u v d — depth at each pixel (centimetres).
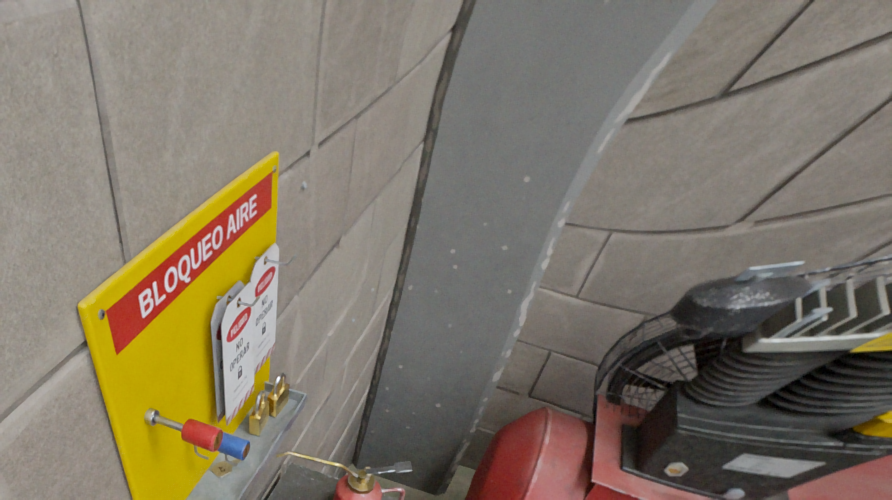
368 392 188.8
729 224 124.8
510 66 105.6
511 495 127.8
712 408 102.9
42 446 39.0
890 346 90.5
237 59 42.1
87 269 36.4
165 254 42.3
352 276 105.4
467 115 113.2
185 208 44.3
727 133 117.6
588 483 120.0
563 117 106.9
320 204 73.9
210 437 45.7
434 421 181.1
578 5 99.9
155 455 53.3
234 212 49.8
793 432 97.5
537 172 114.3
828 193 120.7
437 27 95.6
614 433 121.7
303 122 58.2
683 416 102.0
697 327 93.7
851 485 109.2
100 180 34.1
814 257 126.1
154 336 45.2
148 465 52.7
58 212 32.0
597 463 116.0
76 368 39.4
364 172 87.6
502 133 112.5
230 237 51.0
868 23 111.1
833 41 111.9
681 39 100.9
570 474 121.7
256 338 63.3
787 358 93.9
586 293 144.7
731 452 100.2
